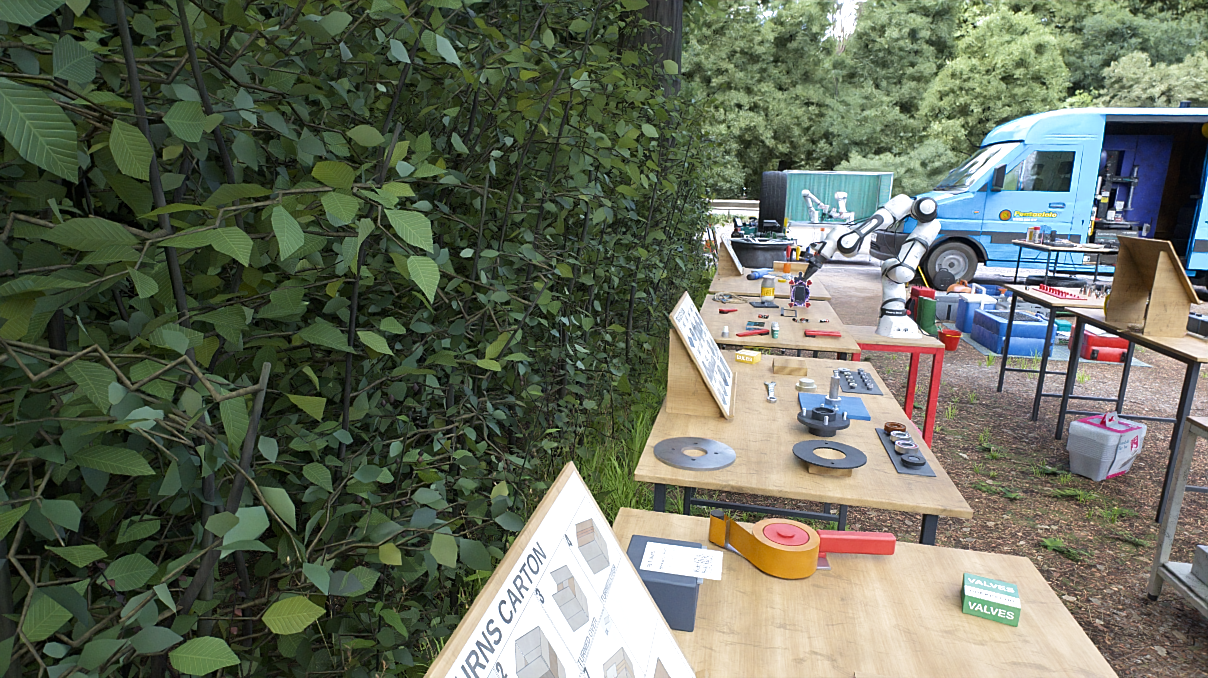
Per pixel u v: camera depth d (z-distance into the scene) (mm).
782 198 6842
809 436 1712
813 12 34971
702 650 909
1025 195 9480
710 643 924
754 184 39591
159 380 938
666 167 6271
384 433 2187
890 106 37136
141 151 683
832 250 3487
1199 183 9962
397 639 1602
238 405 775
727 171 34870
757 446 1636
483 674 500
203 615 1053
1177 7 40295
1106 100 32494
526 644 563
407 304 2438
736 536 1150
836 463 1460
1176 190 10675
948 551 1178
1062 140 9288
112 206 1839
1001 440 3859
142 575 948
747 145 36526
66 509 640
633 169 2457
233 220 1113
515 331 1744
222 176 1191
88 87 1452
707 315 3302
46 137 580
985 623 983
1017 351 5910
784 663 889
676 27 5964
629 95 2511
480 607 534
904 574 1103
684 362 1826
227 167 1014
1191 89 32920
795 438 1696
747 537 1122
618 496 2683
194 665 779
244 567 1322
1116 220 9645
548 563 655
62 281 699
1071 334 6197
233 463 734
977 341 6392
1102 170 10285
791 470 1501
